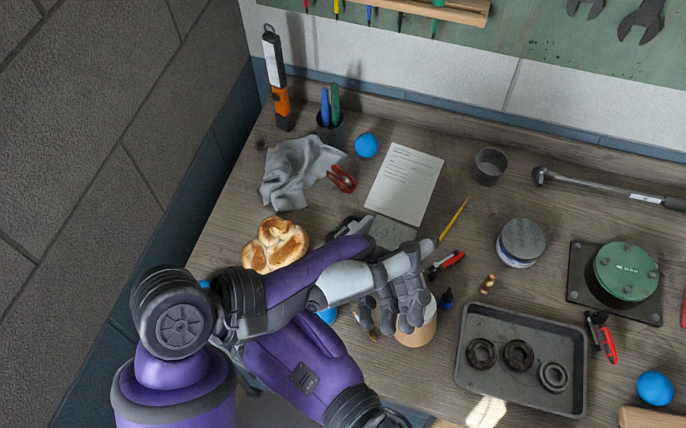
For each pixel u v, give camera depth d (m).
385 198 1.236
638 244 1.161
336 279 0.605
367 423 0.687
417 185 1.254
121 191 0.935
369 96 1.315
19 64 0.658
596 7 0.887
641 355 1.033
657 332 1.056
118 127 0.883
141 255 1.055
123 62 0.855
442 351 1.045
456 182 1.257
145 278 0.555
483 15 0.944
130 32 0.855
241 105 1.373
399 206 1.224
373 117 1.369
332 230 1.175
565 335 1.050
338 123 1.243
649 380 0.956
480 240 1.174
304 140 1.310
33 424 0.850
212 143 1.256
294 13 1.190
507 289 1.111
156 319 0.509
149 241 1.073
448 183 1.256
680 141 1.143
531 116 1.220
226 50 1.212
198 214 1.273
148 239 1.068
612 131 1.180
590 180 1.253
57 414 0.905
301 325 0.729
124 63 0.859
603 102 1.121
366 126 1.353
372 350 1.049
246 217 1.217
